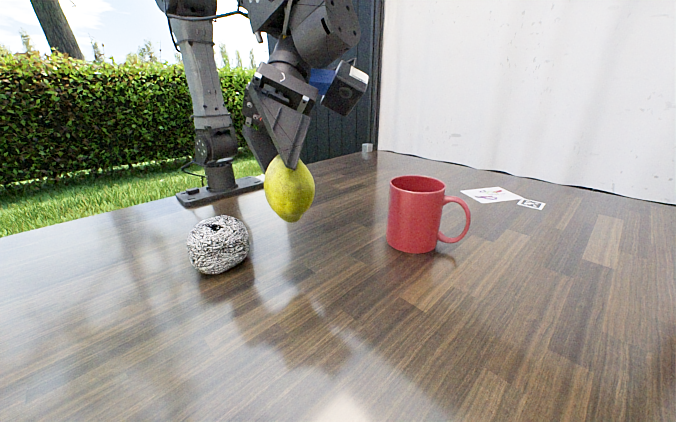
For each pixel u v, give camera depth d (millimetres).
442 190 376
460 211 542
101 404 218
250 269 376
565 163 663
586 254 403
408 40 858
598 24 561
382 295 328
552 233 460
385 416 208
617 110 586
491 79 721
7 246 435
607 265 378
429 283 347
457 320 292
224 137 577
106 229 485
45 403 219
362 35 1653
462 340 270
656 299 318
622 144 595
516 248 419
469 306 311
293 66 348
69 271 375
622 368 242
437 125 868
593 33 570
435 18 785
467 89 786
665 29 510
